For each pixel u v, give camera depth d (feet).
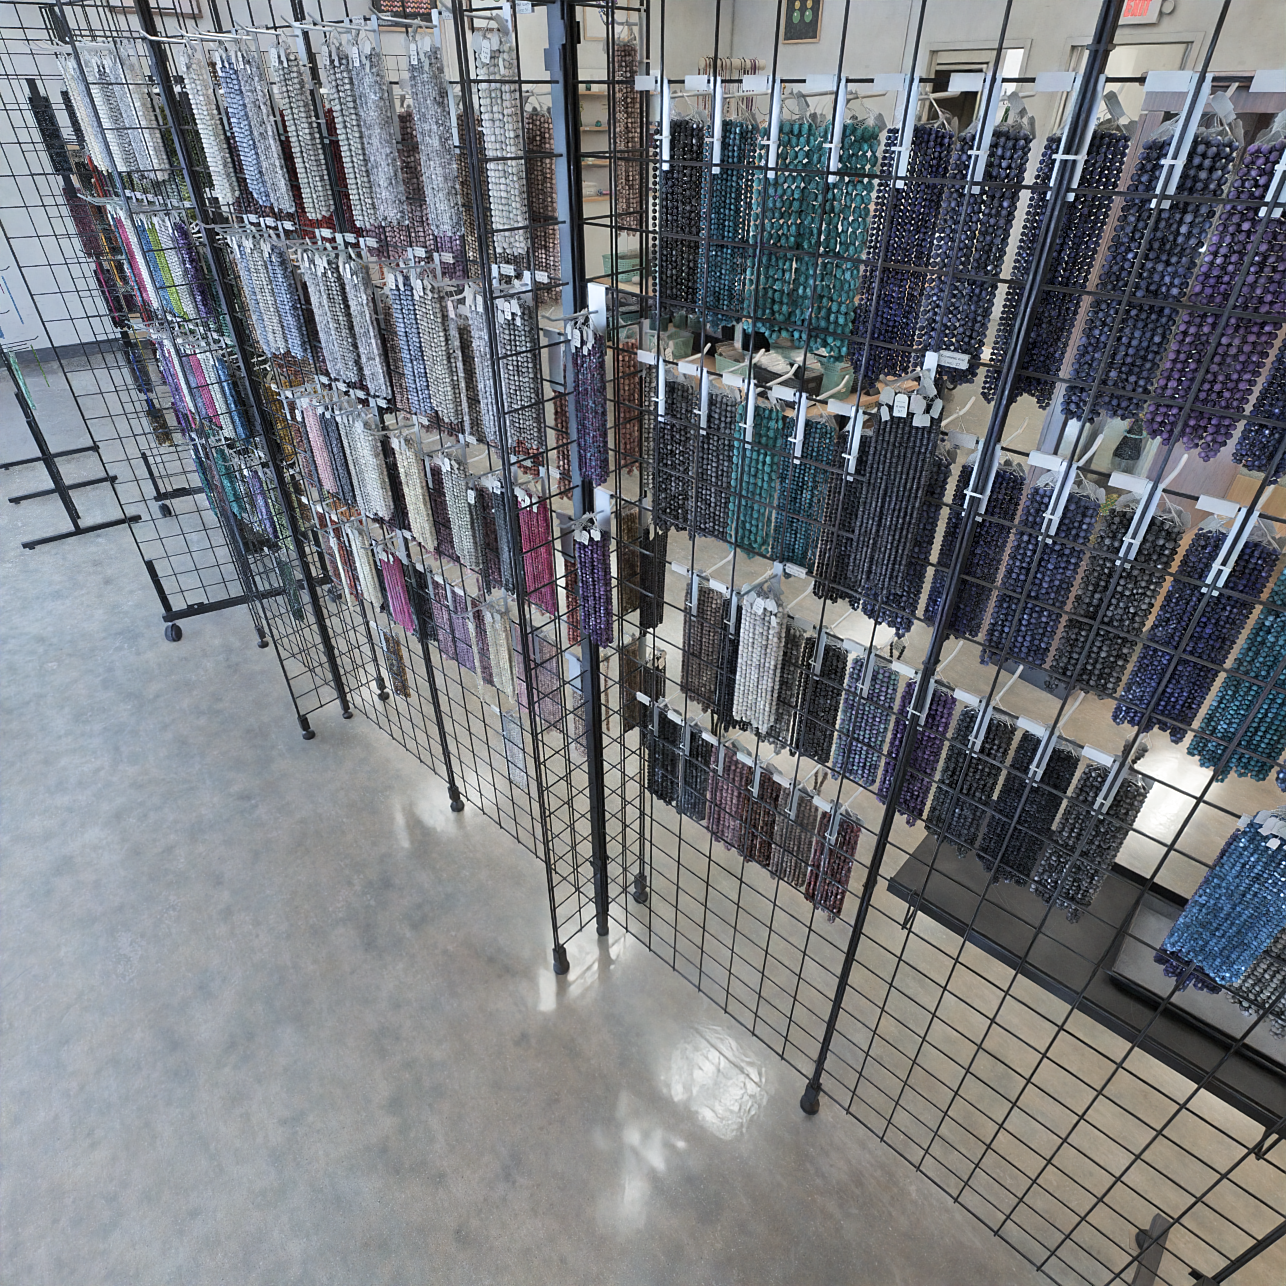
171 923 6.584
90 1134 5.253
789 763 8.178
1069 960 3.567
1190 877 7.007
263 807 7.651
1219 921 2.668
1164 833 7.422
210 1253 4.718
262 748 8.335
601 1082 5.541
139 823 7.478
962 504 2.888
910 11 22.884
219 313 6.572
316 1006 5.993
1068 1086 5.529
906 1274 4.647
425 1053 5.703
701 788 4.742
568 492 4.363
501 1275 4.636
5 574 11.298
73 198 10.441
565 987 6.127
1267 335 2.055
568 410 3.960
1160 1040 3.267
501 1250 4.736
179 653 9.732
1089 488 2.548
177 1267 4.662
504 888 6.885
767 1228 4.833
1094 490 2.574
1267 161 1.930
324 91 4.324
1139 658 2.651
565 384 4.005
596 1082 5.541
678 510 3.853
